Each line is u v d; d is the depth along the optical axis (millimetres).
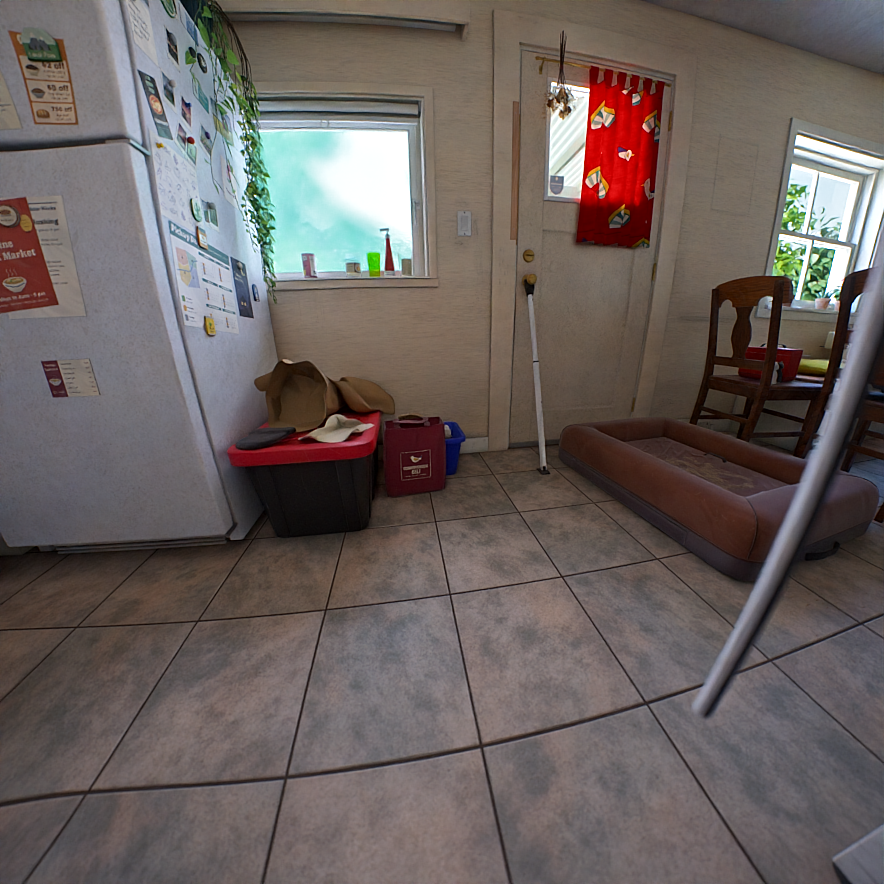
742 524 768
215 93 805
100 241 607
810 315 1847
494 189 1351
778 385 1348
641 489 1097
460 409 1696
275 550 981
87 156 550
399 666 620
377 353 1530
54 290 618
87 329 658
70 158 544
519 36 1152
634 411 1863
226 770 437
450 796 417
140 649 629
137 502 815
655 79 1289
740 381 1474
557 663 615
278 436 936
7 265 582
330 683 584
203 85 807
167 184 688
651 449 1438
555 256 1519
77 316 645
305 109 1165
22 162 529
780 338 1884
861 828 338
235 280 1032
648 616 708
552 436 1847
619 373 1780
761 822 353
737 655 147
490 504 1236
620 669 592
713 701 160
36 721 469
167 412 753
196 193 807
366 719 522
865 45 1268
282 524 1010
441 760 462
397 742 488
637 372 1796
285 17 1014
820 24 1188
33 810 367
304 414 1140
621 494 1194
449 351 1582
